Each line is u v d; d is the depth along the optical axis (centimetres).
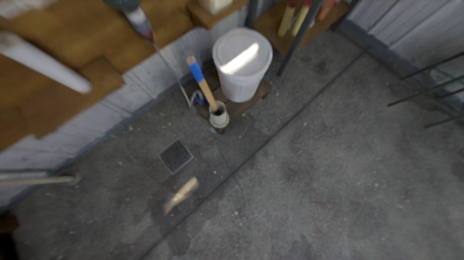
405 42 132.2
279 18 126.5
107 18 64.3
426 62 130.3
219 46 85.6
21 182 83.8
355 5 141.8
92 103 66.5
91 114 97.9
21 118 69.9
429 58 127.3
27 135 77.1
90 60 71.5
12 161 85.5
